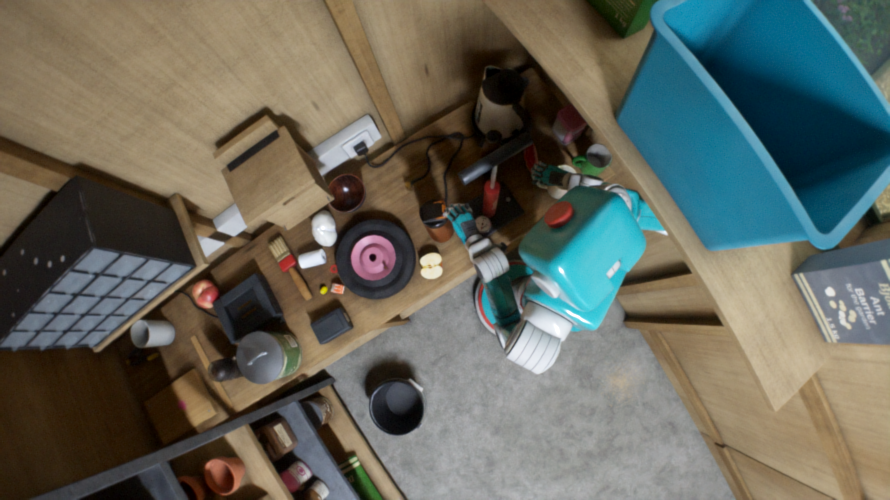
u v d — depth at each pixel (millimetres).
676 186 539
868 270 385
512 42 1161
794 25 395
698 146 438
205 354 1209
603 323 2017
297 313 1213
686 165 486
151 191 812
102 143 606
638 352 1981
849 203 336
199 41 575
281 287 1229
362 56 813
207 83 666
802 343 525
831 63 376
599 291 533
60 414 893
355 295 1210
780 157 539
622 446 1911
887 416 597
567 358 2003
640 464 1888
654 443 1900
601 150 1163
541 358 681
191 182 883
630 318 1963
